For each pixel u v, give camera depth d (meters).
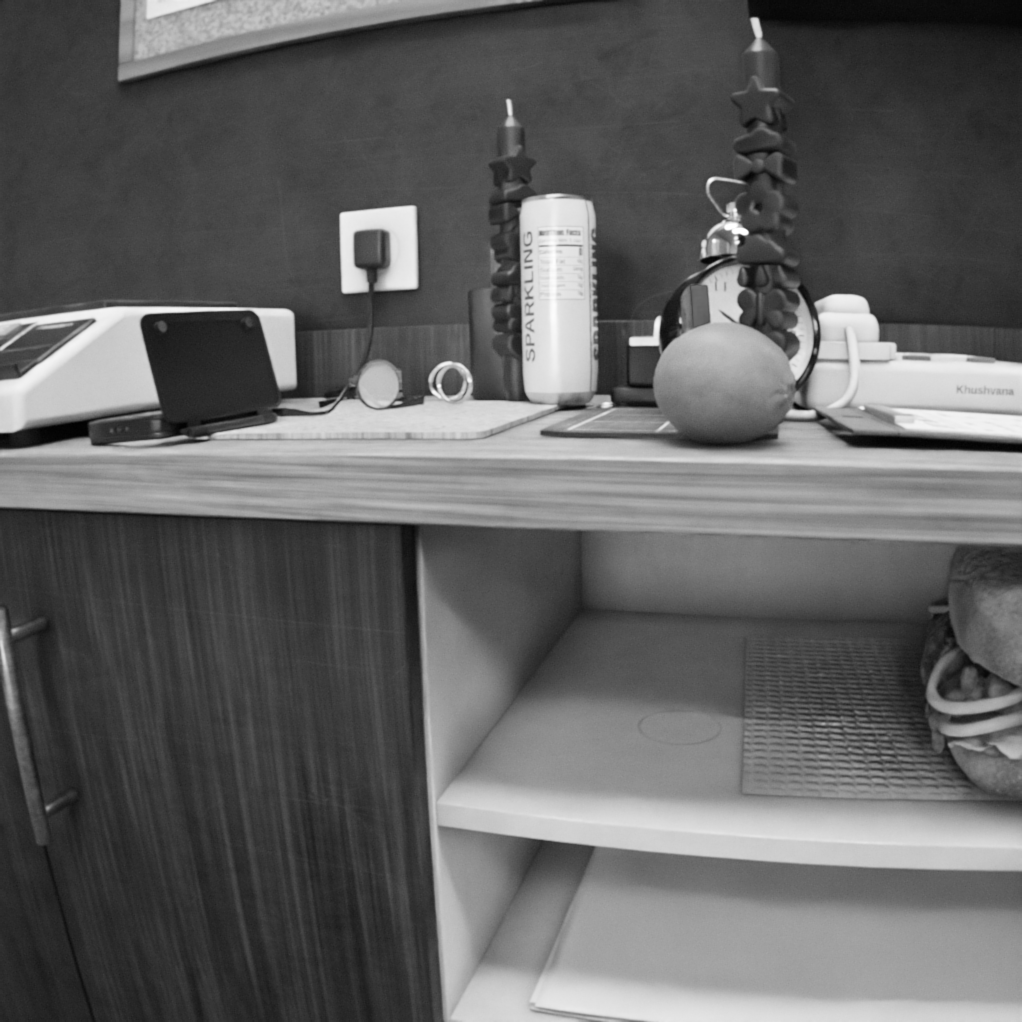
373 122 0.889
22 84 1.009
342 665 0.499
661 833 0.487
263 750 0.528
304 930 0.549
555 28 0.817
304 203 0.928
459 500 0.437
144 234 0.993
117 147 0.983
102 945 0.618
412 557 0.487
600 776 0.553
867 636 0.789
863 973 0.562
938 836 0.451
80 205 1.013
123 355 0.636
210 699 0.532
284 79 0.907
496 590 0.629
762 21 0.761
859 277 0.785
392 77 0.873
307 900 0.543
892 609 0.820
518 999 0.577
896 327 0.768
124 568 0.533
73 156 1.004
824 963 0.579
